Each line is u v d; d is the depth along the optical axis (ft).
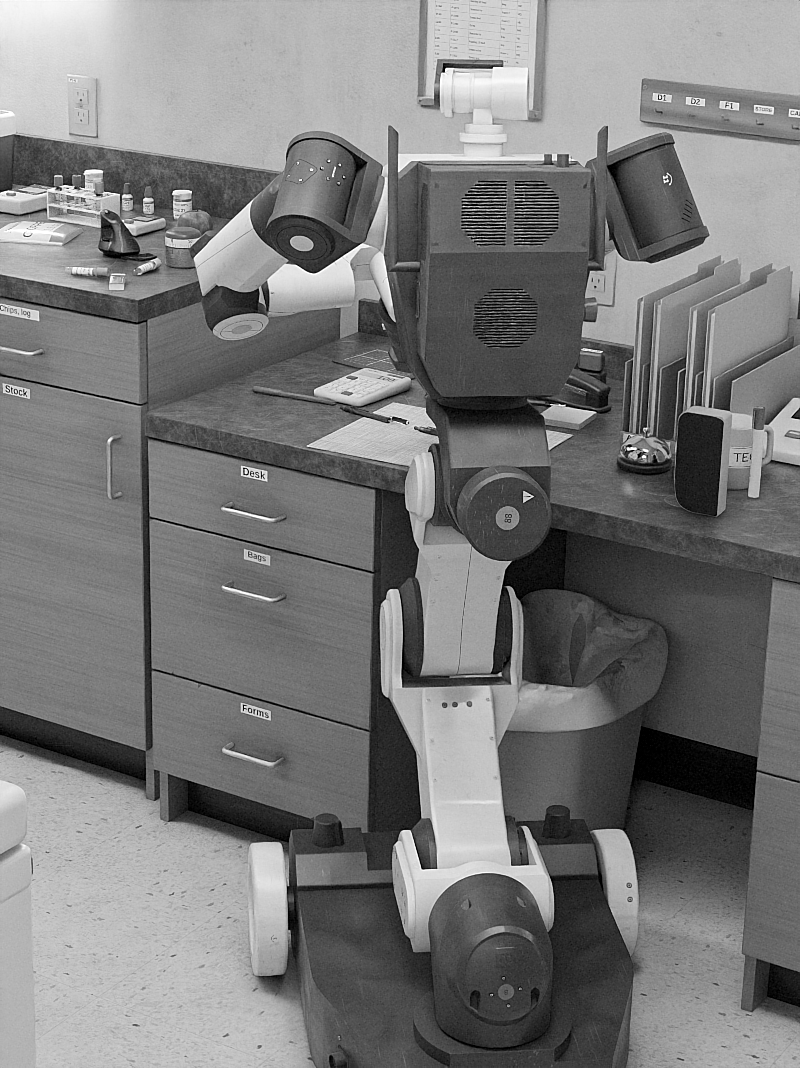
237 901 12.182
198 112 14.070
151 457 12.232
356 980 10.393
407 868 10.355
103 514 12.753
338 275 10.555
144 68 14.194
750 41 12.047
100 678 13.118
